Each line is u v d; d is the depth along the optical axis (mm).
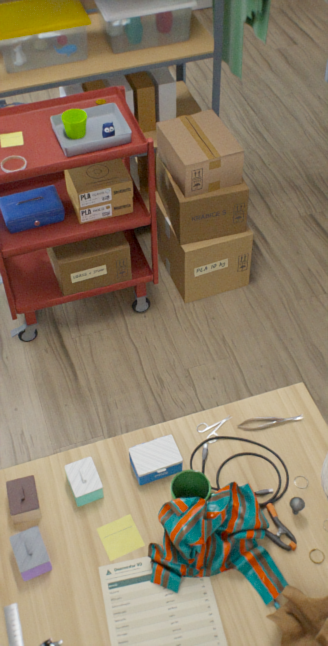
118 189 2695
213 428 1677
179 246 2989
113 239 2845
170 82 3010
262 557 1450
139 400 2830
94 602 1420
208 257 3006
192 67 4438
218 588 1434
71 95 2693
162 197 3103
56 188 2900
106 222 2760
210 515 1429
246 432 1668
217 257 3025
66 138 2567
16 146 2547
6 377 2916
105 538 1506
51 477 1602
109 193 2694
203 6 4911
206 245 2959
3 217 2791
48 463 1625
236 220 2944
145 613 1404
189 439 1658
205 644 1364
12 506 1511
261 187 3670
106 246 2820
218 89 2965
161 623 1391
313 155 3836
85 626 1391
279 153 3853
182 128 2859
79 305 3165
